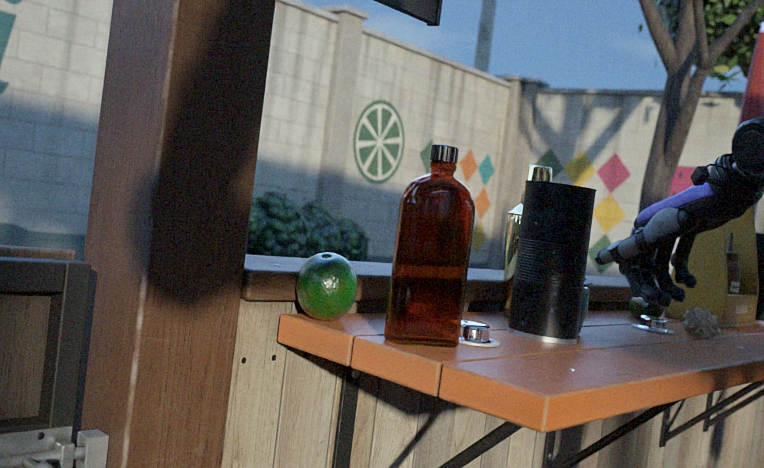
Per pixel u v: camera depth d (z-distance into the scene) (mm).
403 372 866
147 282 863
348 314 1084
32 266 825
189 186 890
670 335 1395
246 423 1003
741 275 1867
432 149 925
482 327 990
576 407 793
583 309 1211
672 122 7660
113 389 886
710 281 1674
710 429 2336
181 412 914
